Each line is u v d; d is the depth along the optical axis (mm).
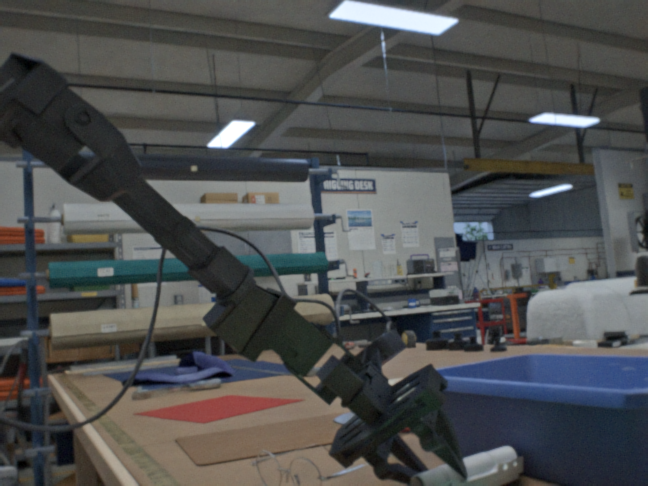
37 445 2995
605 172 6479
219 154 12955
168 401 1586
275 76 9661
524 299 7818
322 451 904
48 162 535
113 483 900
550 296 4099
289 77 9756
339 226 6382
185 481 797
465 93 11252
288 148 13106
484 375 908
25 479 4083
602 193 6477
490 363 920
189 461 907
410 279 6688
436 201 6988
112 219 3122
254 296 576
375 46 7707
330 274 6261
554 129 13273
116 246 4860
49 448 2913
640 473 574
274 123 10942
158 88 9469
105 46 8165
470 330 6066
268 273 3505
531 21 8320
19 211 5049
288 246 5765
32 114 456
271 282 5964
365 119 11965
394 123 12369
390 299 6540
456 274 6926
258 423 1174
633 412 571
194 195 5737
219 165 3429
